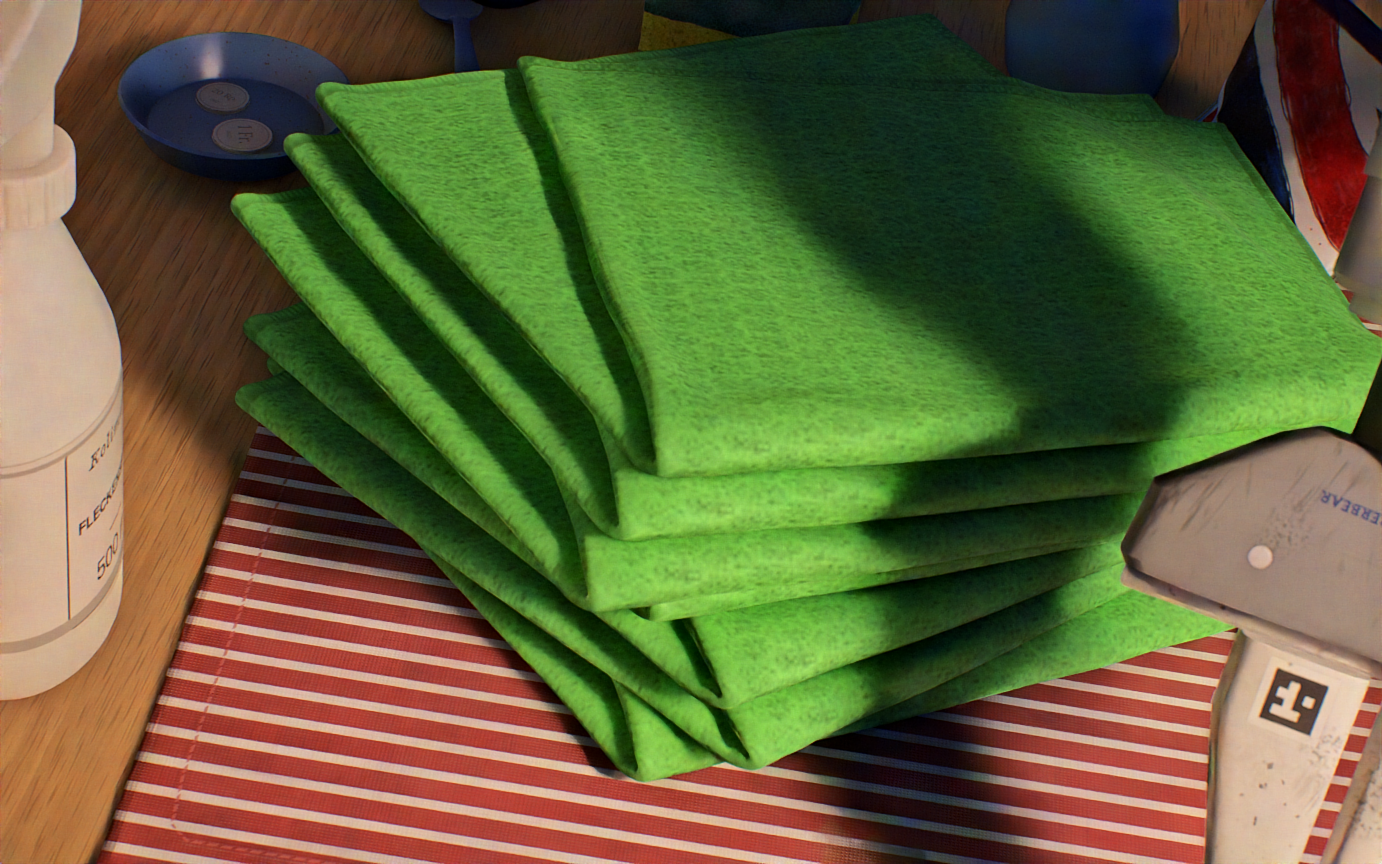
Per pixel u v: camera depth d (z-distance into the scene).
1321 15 1.053
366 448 0.889
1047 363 0.820
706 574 0.771
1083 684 0.889
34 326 0.761
